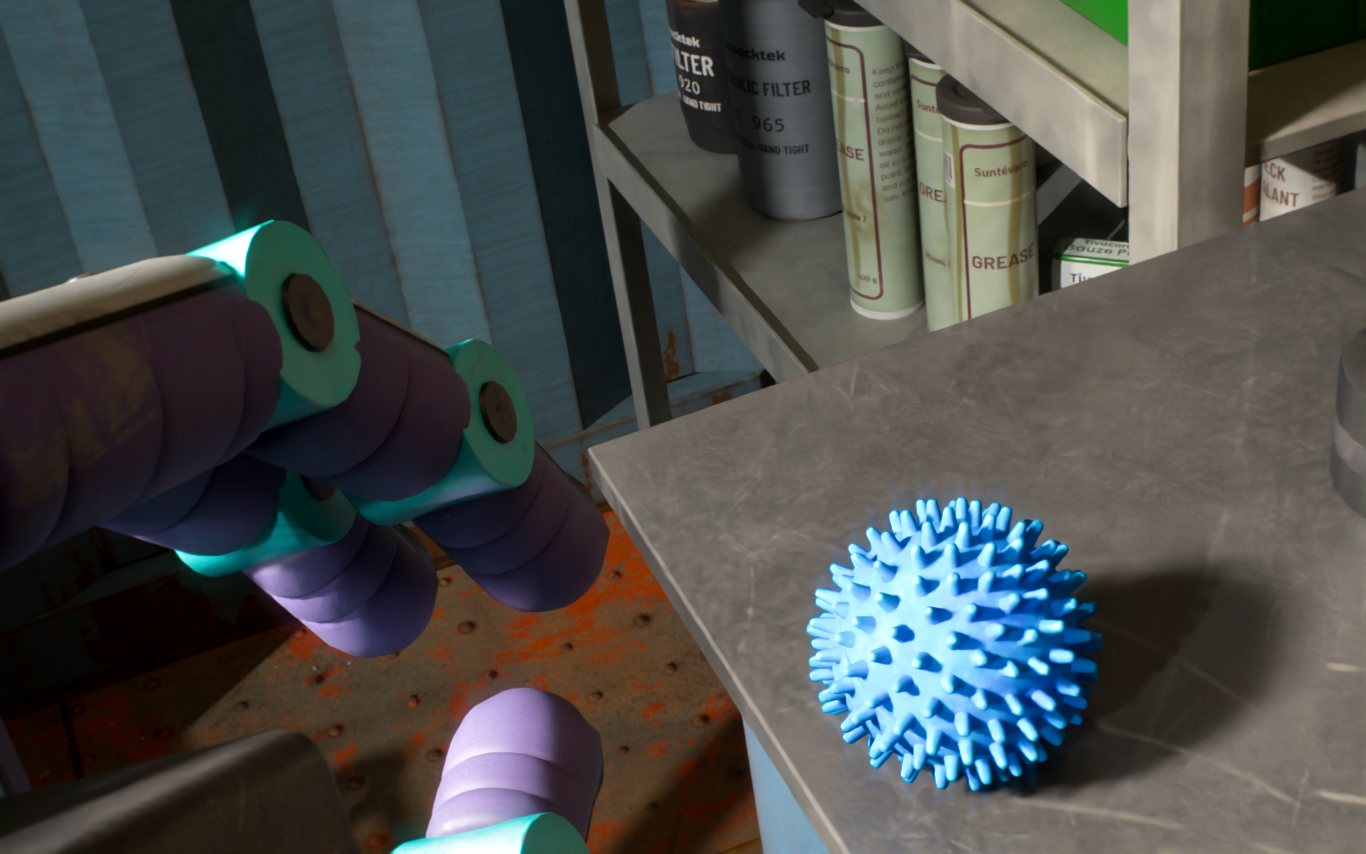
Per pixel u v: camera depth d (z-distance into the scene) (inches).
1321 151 45.09
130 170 64.41
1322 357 22.84
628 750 68.62
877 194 50.63
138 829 2.82
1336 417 20.41
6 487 4.31
